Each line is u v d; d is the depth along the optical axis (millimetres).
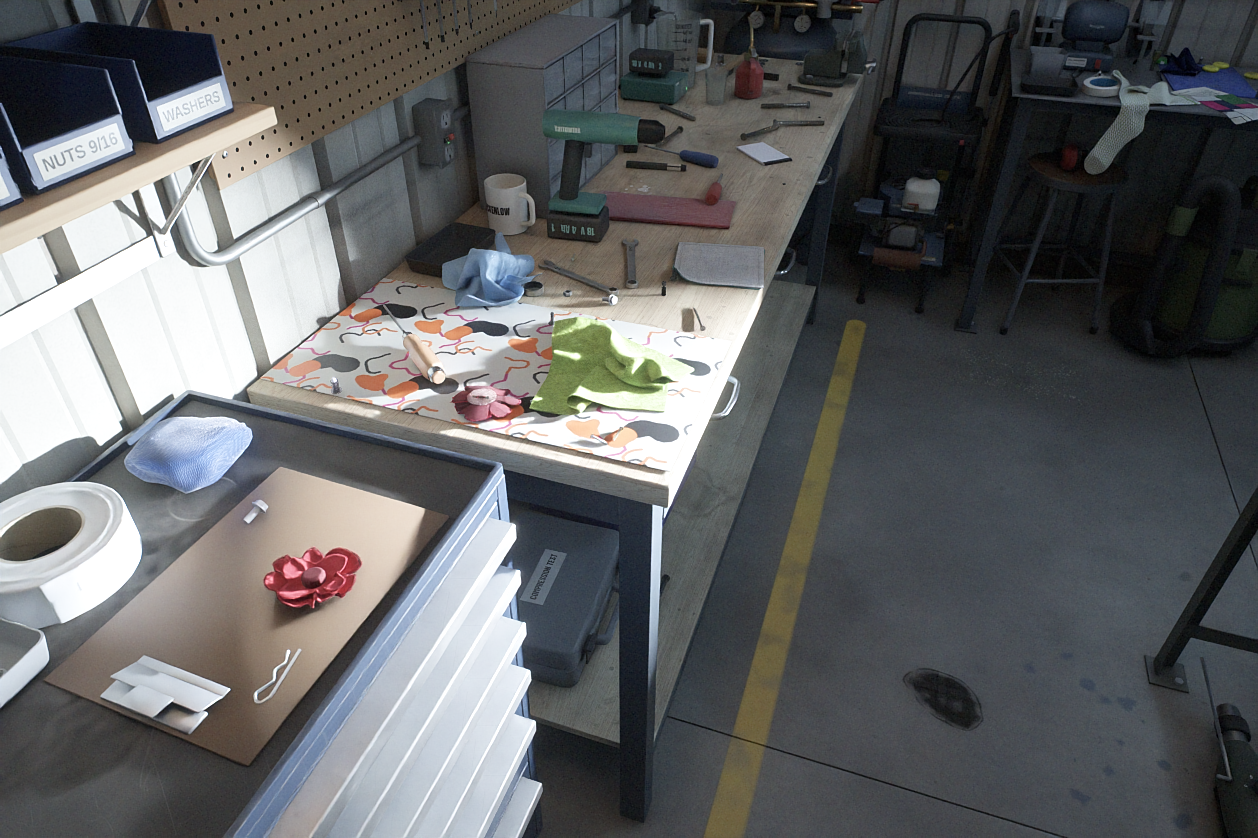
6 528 853
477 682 1014
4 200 673
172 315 1092
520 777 1317
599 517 1205
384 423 1185
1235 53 2876
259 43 1107
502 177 1668
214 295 1153
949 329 3132
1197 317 2750
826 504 2371
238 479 992
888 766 1741
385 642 815
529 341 1348
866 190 3528
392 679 812
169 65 868
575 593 1755
